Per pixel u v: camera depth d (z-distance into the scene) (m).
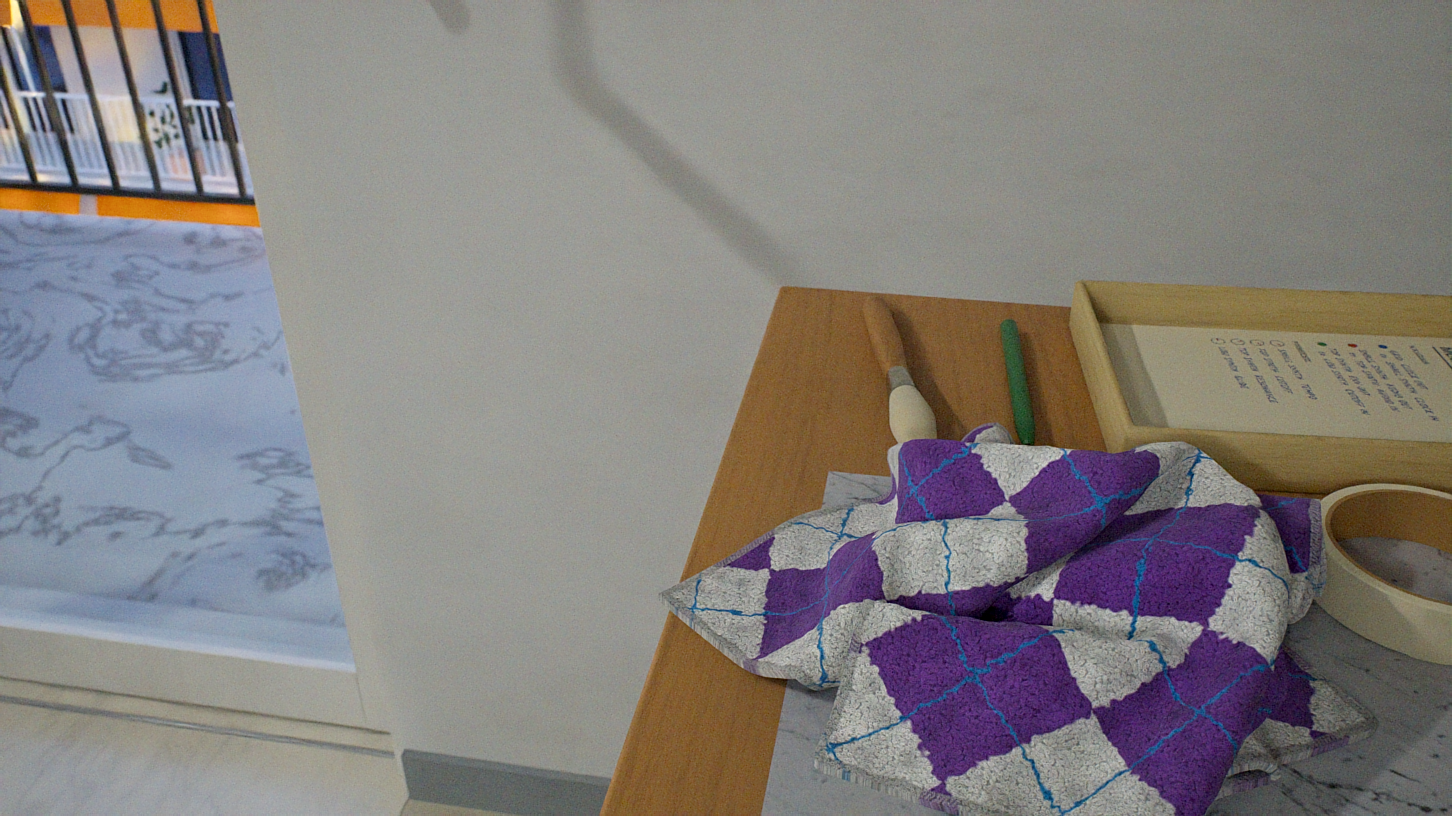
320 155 0.978
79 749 1.423
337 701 1.425
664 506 1.094
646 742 0.424
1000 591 0.440
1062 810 0.388
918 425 0.572
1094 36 0.821
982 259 0.918
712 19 0.863
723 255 0.956
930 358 0.674
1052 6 0.817
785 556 0.508
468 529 1.152
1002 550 0.439
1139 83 0.831
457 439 1.099
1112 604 0.427
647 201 0.945
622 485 1.091
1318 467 0.548
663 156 0.923
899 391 0.604
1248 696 0.386
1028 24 0.825
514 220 0.975
